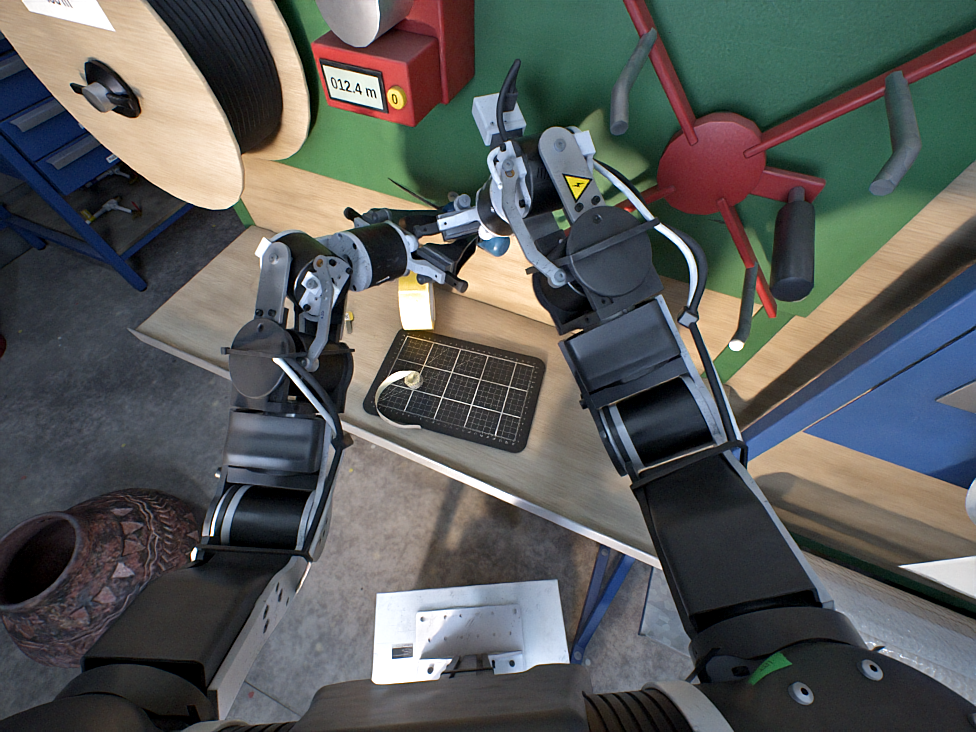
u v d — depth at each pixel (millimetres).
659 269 554
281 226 845
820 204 416
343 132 587
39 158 1370
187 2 414
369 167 618
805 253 307
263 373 312
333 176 664
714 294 555
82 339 1703
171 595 228
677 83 346
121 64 424
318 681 1114
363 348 714
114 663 201
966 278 335
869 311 488
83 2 381
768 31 334
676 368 300
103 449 1454
